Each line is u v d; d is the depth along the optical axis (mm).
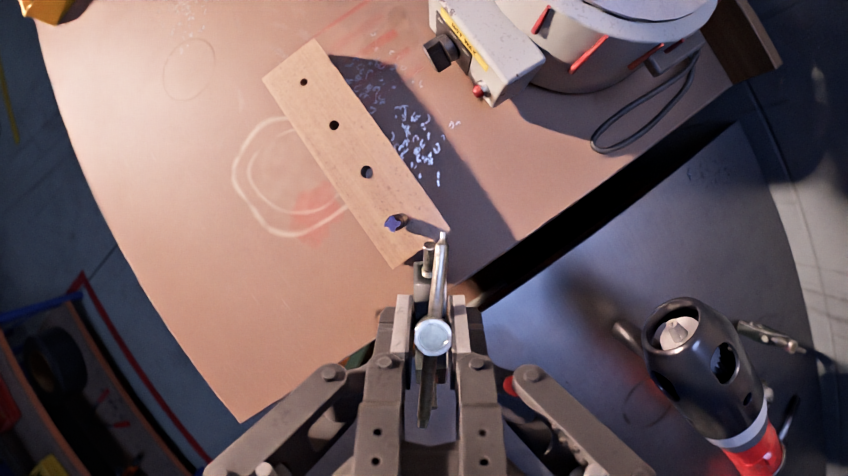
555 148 331
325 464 419
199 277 352
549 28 213
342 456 417
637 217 376
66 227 1269
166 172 339
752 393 184
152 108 331
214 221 345
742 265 380
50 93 1192
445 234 148
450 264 345
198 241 347
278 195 340
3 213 1270
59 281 1302
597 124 327
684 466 415
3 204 1264
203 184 340
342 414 119
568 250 386
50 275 1301
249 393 366
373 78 326
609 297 387
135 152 337
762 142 342
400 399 110
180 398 1348
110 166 339
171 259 350
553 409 105
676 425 407
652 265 382
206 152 336
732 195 370
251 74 326
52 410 1236
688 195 372
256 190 340
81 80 326
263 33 321
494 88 270
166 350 1322
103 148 337
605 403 403
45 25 315
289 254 347
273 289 352
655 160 603
